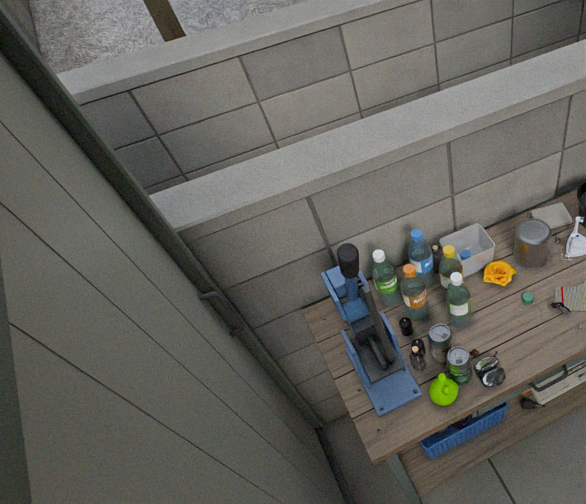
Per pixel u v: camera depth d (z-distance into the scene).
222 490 0.791
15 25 0.760
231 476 0.862
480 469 2.155
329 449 2.125
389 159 1.319
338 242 1.475
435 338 1.386
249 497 0.901
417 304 1.468
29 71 0.811
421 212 1.543
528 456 2.180
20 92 0.769
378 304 1.582
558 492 2.106
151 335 0.809
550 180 1.733
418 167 1.403
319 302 1.588
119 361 0.657
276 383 1.780
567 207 1.770
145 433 0.631
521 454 2.185
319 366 1.893
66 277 0.626
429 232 1.630
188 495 0.665
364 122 1.346
